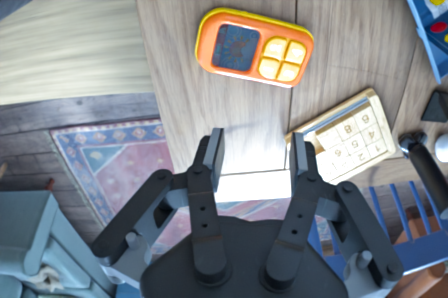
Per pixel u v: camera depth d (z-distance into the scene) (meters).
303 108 0.398
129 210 0.134
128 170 1.538
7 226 1.279
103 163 1.498
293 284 0.102
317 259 0.110
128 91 0.465
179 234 1.976
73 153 1.444
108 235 0.122
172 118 0.404
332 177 0.469
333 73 0.361
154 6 0.299
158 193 0.142
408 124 0.421
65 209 1.786
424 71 0.353
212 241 0.111
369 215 0.124
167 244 2.067
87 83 0.450
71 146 1.411
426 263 0.537
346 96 0.385
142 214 0.132
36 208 1.363
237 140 0.435
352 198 0.133
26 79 0.432
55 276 1.526
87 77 0.442
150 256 0.130
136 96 1.242
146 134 1.378
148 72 0.444
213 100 0.386
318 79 0.367
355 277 0.108
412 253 0.567
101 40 0.402
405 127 0.425
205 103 0.389
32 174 1.556
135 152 1.453
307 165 0.160
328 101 0.391
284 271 0.099
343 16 0.308
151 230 0.142
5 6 0.253
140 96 1.243
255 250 0.116
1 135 1.346
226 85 0.372
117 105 1.268
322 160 0.441
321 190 0.145
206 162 0.160
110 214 1.808
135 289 2.048
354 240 0.122
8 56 0.398
